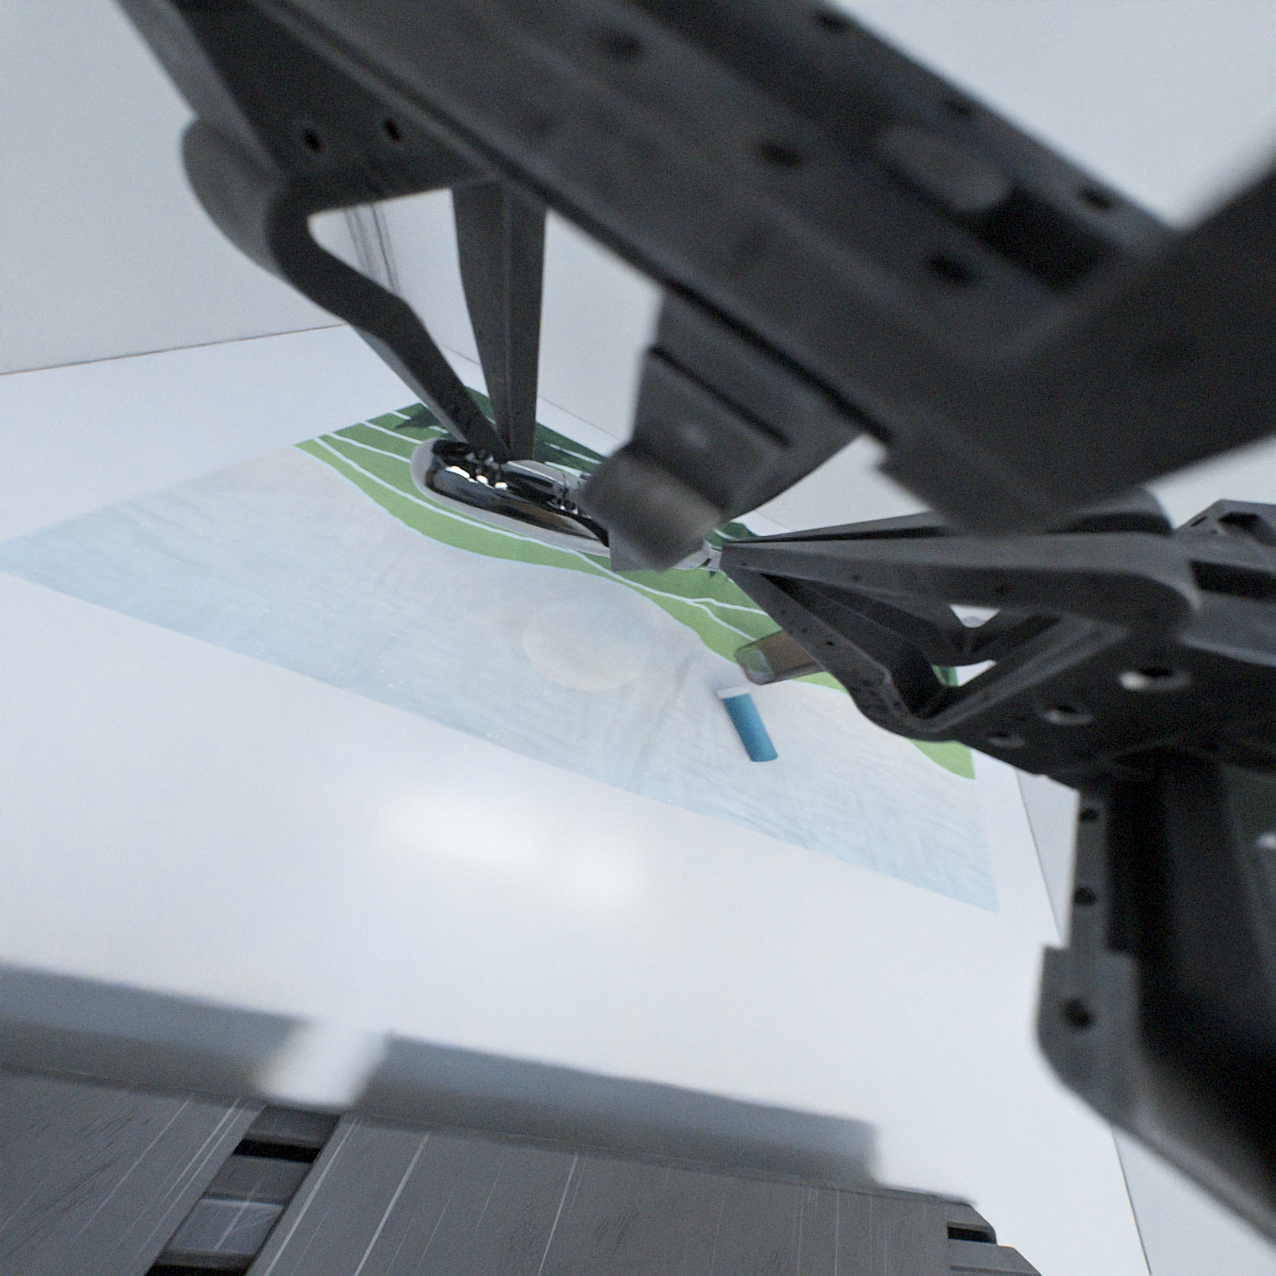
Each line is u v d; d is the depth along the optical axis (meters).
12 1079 0.126
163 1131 0.132
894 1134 0.248
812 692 0.439
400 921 0.211
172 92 0.266
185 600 0.250
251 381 0.364
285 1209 0.134
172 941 0.178
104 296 0.297
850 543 0.071
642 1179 0.168
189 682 0.230
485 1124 0.186
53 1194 0.119
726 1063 0.234
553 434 0.508
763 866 0.308
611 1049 0.217
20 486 0.249
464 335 0.495
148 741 0.210
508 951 0.222
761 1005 0.257
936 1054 0.284
